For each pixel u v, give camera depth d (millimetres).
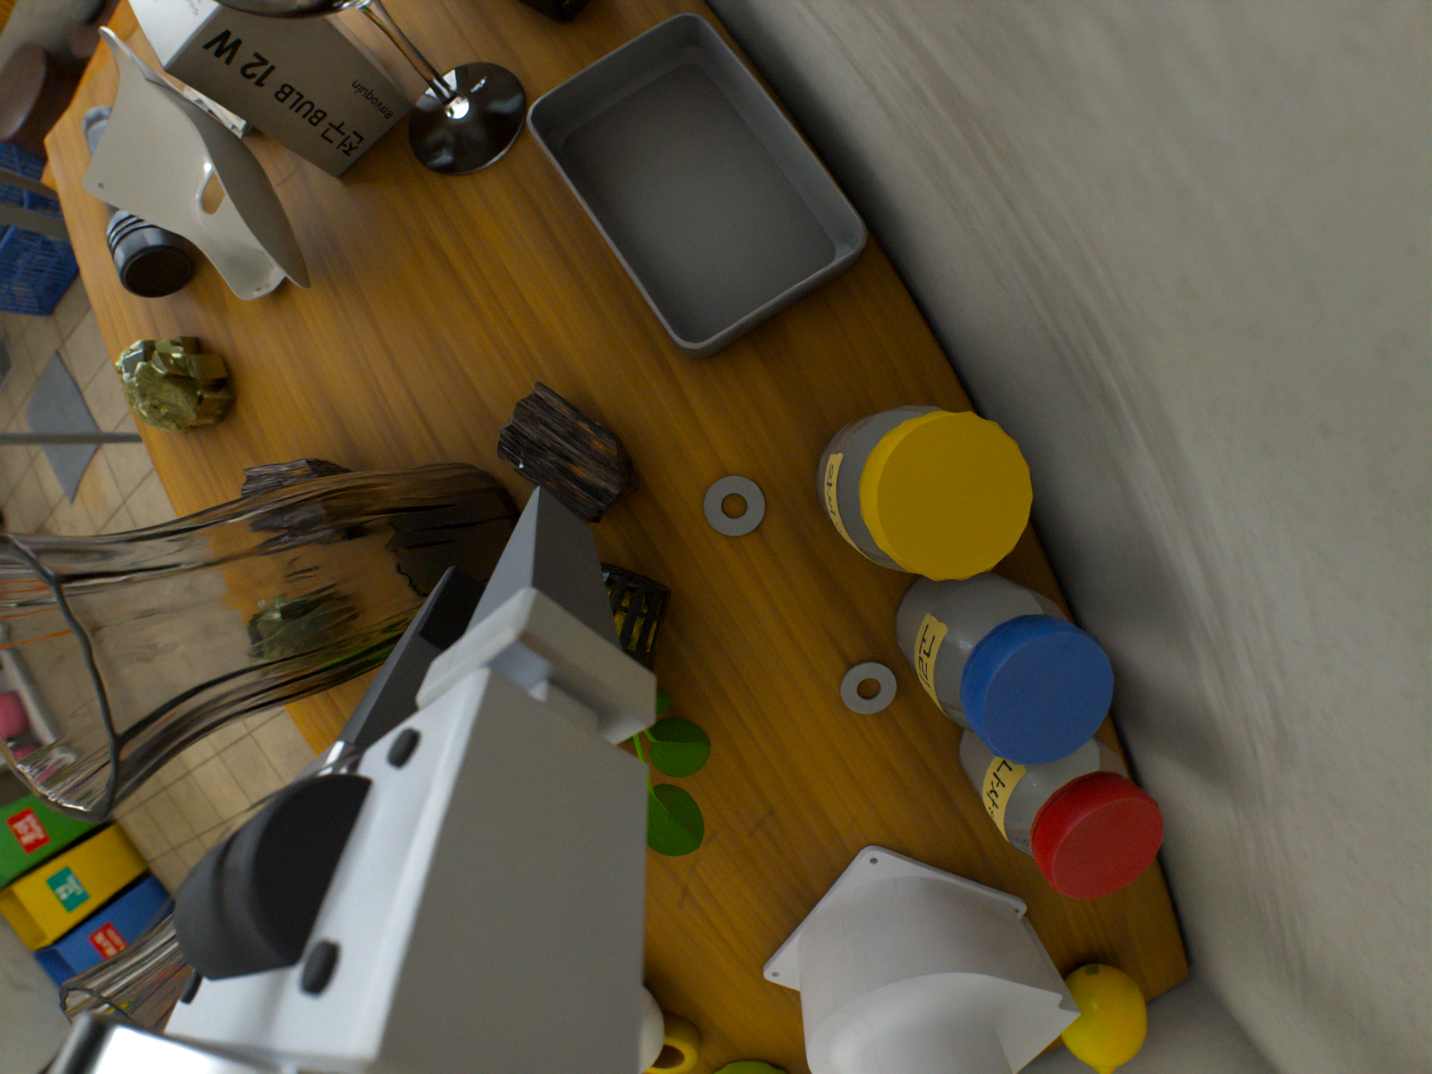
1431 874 85
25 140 775
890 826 284
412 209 255
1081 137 109
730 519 264
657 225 248
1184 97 78
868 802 282
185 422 259
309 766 111
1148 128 91
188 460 282
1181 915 288
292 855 54
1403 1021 99
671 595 273
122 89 173
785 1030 311
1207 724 183
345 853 59
